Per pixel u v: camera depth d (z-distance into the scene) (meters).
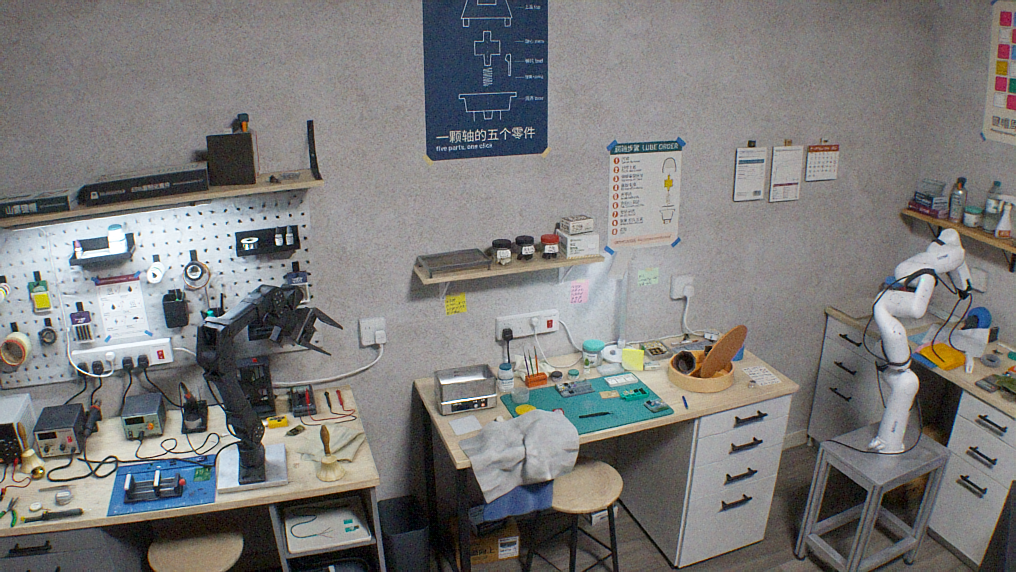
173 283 2.168
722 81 2.559
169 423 2.216
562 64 2.353
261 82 2.078
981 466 2.290
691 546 2.529
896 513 2.764
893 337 2.146
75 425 2.002
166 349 2.194
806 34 2.607
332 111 2.175
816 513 2.484
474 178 2.391
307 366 2.424
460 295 2.514
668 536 2.593
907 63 2.818
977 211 2.669
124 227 2.063
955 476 2.415
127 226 2.065
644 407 2.317
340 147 2.220
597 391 2.430
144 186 1.898
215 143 1.970
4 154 1.886
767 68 2.601
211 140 1.967
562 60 2.348
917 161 3.015
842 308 3.010
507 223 2.481
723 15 2.472
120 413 2.263
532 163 2.437
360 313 2.422
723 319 2.922
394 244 2.381
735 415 2.369
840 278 3.075
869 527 2.209
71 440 1.985
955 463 2.414
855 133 2.840
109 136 1.981
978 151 2.695
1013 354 2.490
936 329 2.787
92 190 1.847
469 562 2.258
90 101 1.928
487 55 2.265
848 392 2.995
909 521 2.703
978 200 2.736
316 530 2.095
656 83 2.480
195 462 1.993
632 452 2.822
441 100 2.269
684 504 2.462
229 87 2.052
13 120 1.865
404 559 2.497
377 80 2.187
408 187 2.332
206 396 2.343
